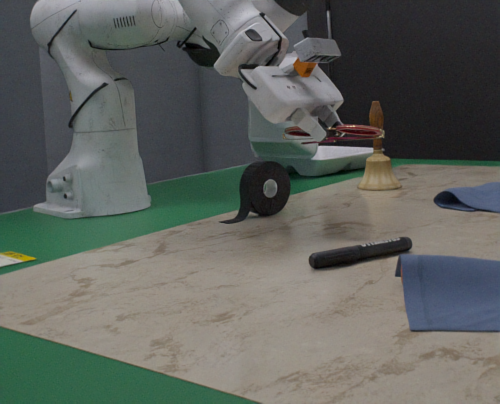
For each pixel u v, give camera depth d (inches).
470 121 81.02
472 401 18.06
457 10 80.96
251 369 20.77
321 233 38.28
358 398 18.54
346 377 19.85
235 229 40.66
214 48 43.12
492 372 19.70
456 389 18.77
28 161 86.45
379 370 20.19
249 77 36.77
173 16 55.53
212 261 33.63
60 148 85.73
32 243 40.52
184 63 102.93
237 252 35.11
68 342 23.98
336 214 43.34
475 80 80.31
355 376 19.88
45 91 84.17
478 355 20.89
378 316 24.65
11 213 51.45
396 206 44.83
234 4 40.17
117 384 20.41
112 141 48.39
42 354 23.15
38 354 23.18
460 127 81.78
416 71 84.52
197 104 104.99
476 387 18.83
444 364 20.37
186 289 29.27
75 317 26.58
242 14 39.94
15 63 86.57
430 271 26.11
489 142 79.89
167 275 31.63
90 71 48.77
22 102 86.30
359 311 25.28
